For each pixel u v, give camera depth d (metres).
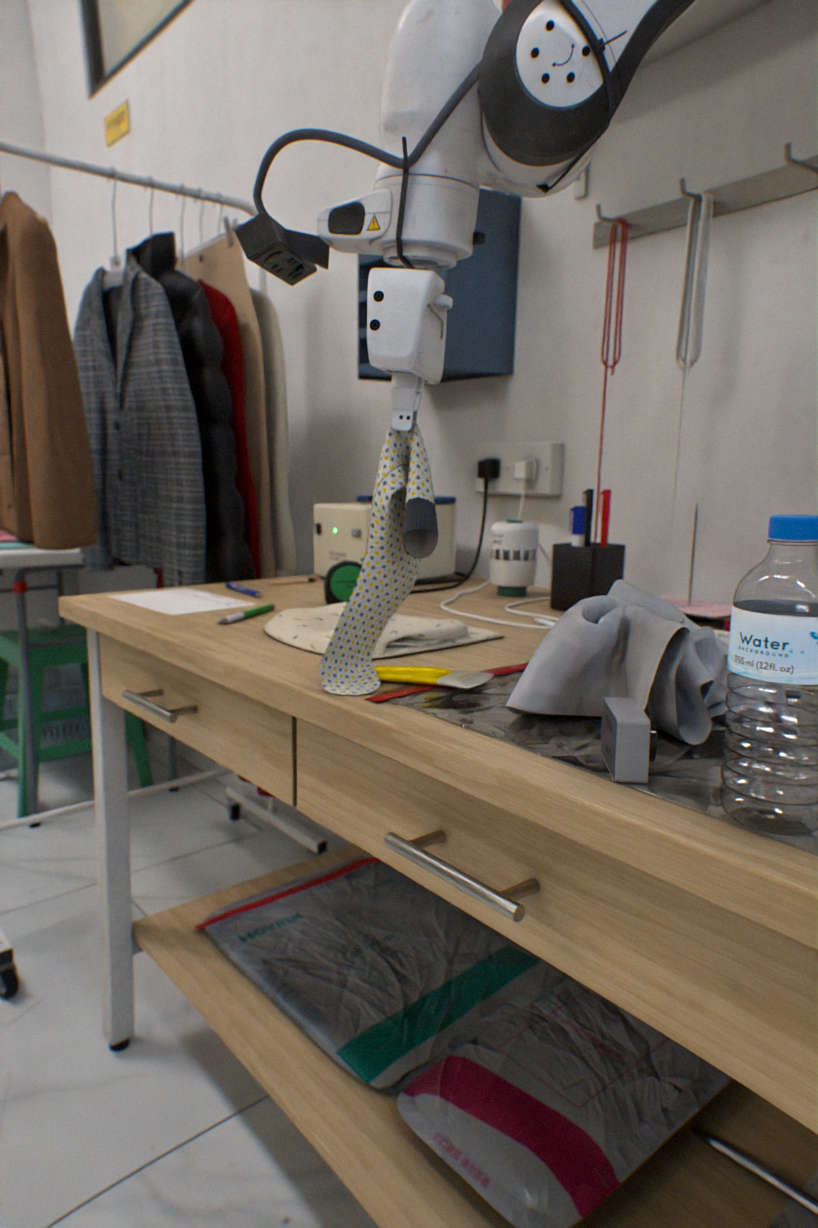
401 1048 1.097
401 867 0.718
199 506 1.543
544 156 0.609
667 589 1.279
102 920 1.378
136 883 1.952
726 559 1.201
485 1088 0.957
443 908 1.440
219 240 1.732
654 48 1.186
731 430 1.178
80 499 1.474
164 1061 1.387
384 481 0.741
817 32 1.070
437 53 0.656
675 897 0.508
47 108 3.049
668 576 1.275
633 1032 1.055
